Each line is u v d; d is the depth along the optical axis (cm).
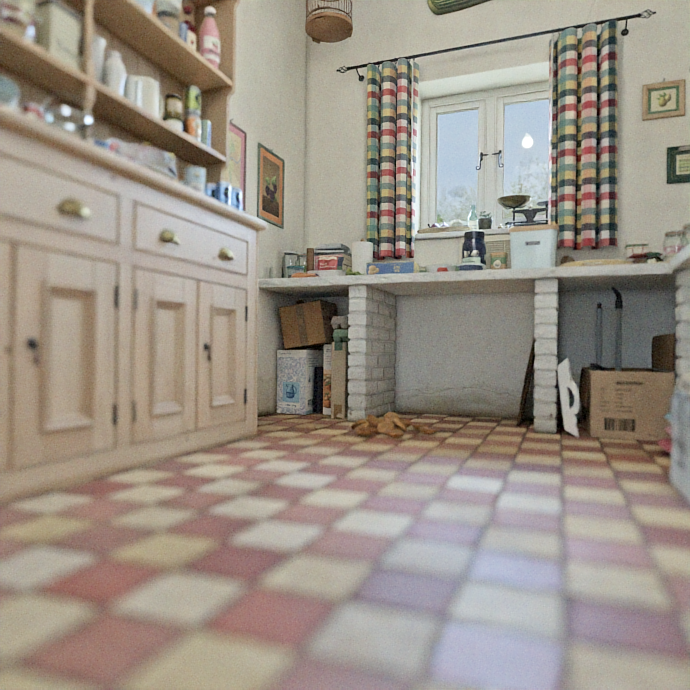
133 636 73.2
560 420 318.1
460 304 335.9
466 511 132.4
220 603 82.9
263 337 322.9
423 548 107.1
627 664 67.8
